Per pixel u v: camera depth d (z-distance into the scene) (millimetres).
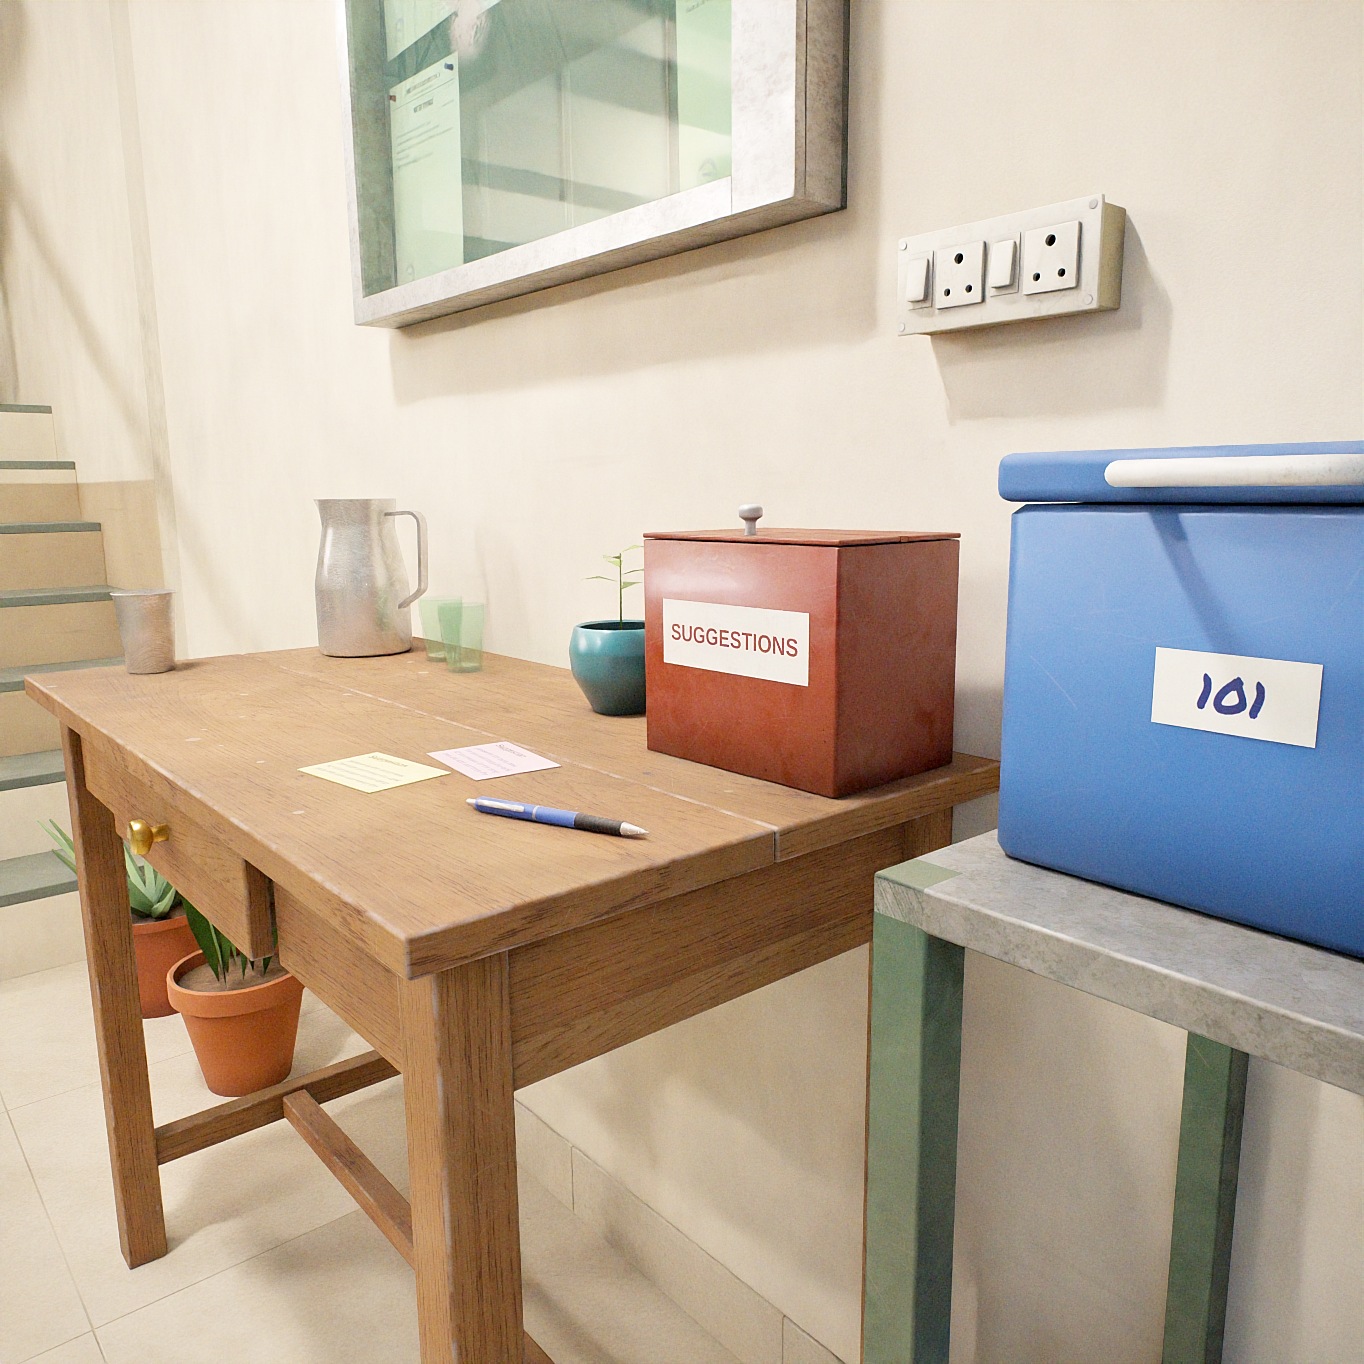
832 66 873
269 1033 1733
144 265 2448
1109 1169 825
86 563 3059
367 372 1638
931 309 808
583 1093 1410
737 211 915
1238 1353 763
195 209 2140
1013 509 818
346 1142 1362
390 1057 641
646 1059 1288
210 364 2185
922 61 831
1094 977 399
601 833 660
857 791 744
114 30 2404
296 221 1772
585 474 1237
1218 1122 712
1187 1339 748
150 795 938
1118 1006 802
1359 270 625
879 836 799
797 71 849
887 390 895
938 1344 508
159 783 831
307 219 1738
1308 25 630
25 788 2374
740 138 902
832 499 956
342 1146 1354
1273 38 645
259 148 1853
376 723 981
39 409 3362
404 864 609
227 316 2075
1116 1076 810
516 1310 618
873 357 902
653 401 1128
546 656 1349
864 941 804
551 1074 627
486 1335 606
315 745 898
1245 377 680
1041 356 785
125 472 2798
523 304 1292
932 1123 480
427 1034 567
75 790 1247
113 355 2747
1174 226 702
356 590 1353
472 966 568
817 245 933
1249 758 400
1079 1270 856
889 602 741
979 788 808
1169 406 719
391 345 1567
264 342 1945
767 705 764
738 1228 1191
